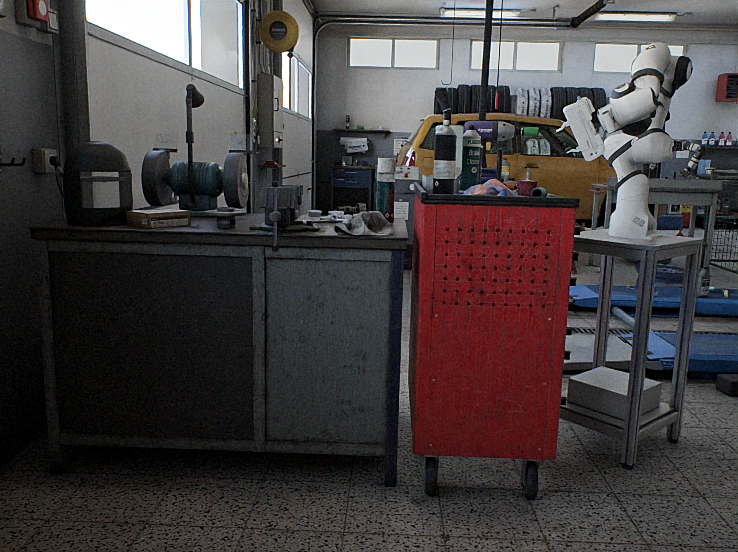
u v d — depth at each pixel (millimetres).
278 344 2179
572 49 11175
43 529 1950
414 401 2124
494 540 1953
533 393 2078
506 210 1978
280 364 2191
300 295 2147
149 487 2207
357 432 2226
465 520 2056
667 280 5356
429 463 2172
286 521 2025
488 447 2116
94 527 1967
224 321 2170
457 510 2113
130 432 2252
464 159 2268
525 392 2079
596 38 11103
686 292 2554
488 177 2533
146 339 2190
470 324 2045
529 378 2070
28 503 2089
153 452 2461
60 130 2651
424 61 11436
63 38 2625
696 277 2541
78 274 2157
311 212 2665
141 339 2191
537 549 1914
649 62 2328
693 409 3027
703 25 11042
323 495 2184
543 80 11281
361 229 2125
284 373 2196
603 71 11348
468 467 2407
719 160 11428
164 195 2585
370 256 2110
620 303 4800
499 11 10227
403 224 2467
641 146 2411
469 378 2076
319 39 11275
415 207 2576
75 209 2142
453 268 2015
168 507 2087
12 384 2372
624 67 11351
